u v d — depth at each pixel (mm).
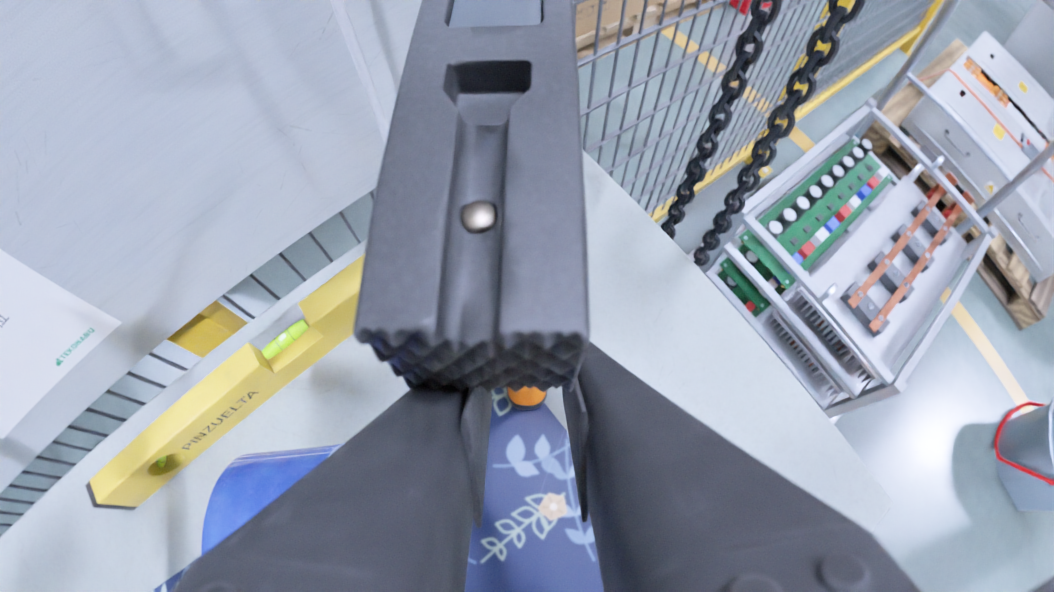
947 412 1220
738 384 367
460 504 62
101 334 270
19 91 133
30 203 172
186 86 203
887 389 642
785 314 783
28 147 154
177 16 172
